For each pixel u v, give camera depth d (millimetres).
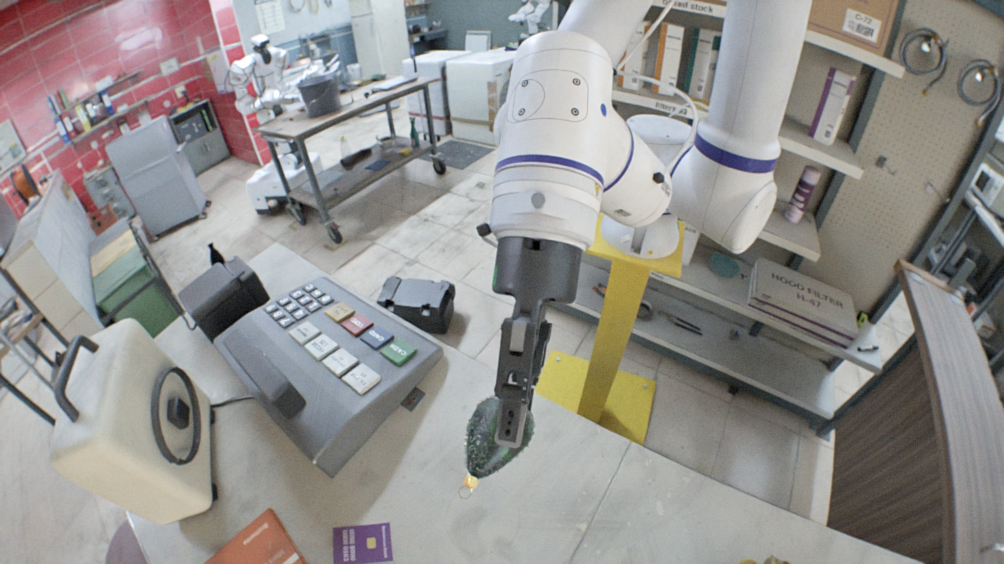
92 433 242
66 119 2049
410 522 437
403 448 515
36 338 1764
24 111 1639
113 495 279
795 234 1055
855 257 1135
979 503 311
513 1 5260
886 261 1050
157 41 2743
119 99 2659
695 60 1002
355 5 4350
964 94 533
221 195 3271
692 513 431
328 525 425
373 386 527
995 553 233
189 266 2396
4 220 736
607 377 1250
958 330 613
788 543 376
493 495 467
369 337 604
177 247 2614
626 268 916
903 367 922
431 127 2859
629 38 418
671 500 448
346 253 2405
